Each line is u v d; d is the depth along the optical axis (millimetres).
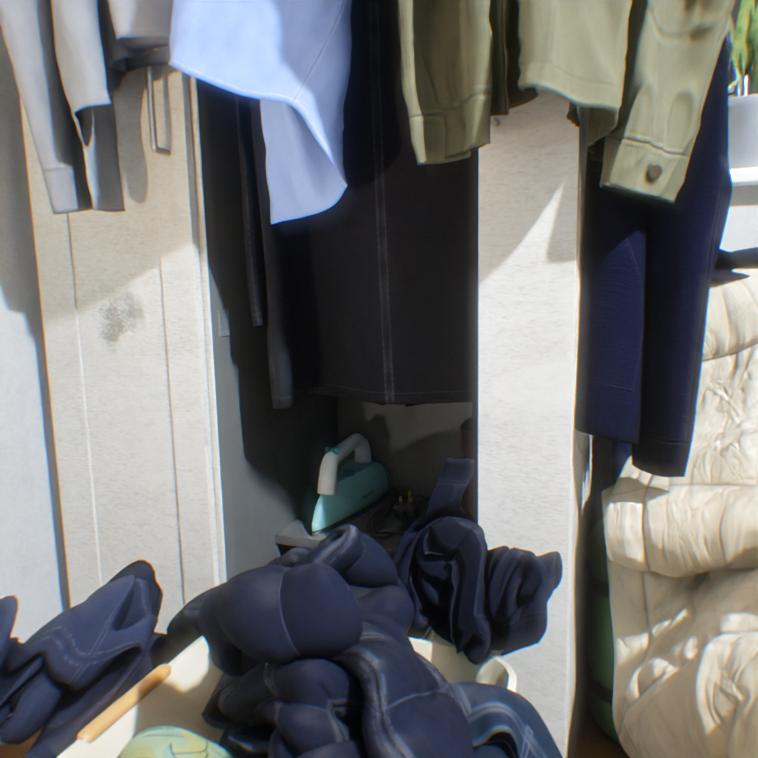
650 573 1006
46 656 946
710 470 924
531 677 990
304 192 964
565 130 860
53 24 972
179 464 1150
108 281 1147
